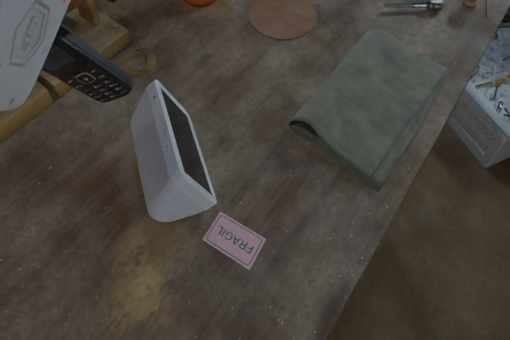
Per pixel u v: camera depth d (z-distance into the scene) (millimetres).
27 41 231
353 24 668
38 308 410
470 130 1538
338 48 634
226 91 581
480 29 661
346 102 546
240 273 430
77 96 575
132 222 464
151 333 397
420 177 1502
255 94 578
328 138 517
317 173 502
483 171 1518
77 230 458
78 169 505
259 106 565
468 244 1353
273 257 440
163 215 438
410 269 1304
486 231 1380
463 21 673
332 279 427
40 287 422
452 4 700
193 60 618
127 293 418
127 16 679
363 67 577
